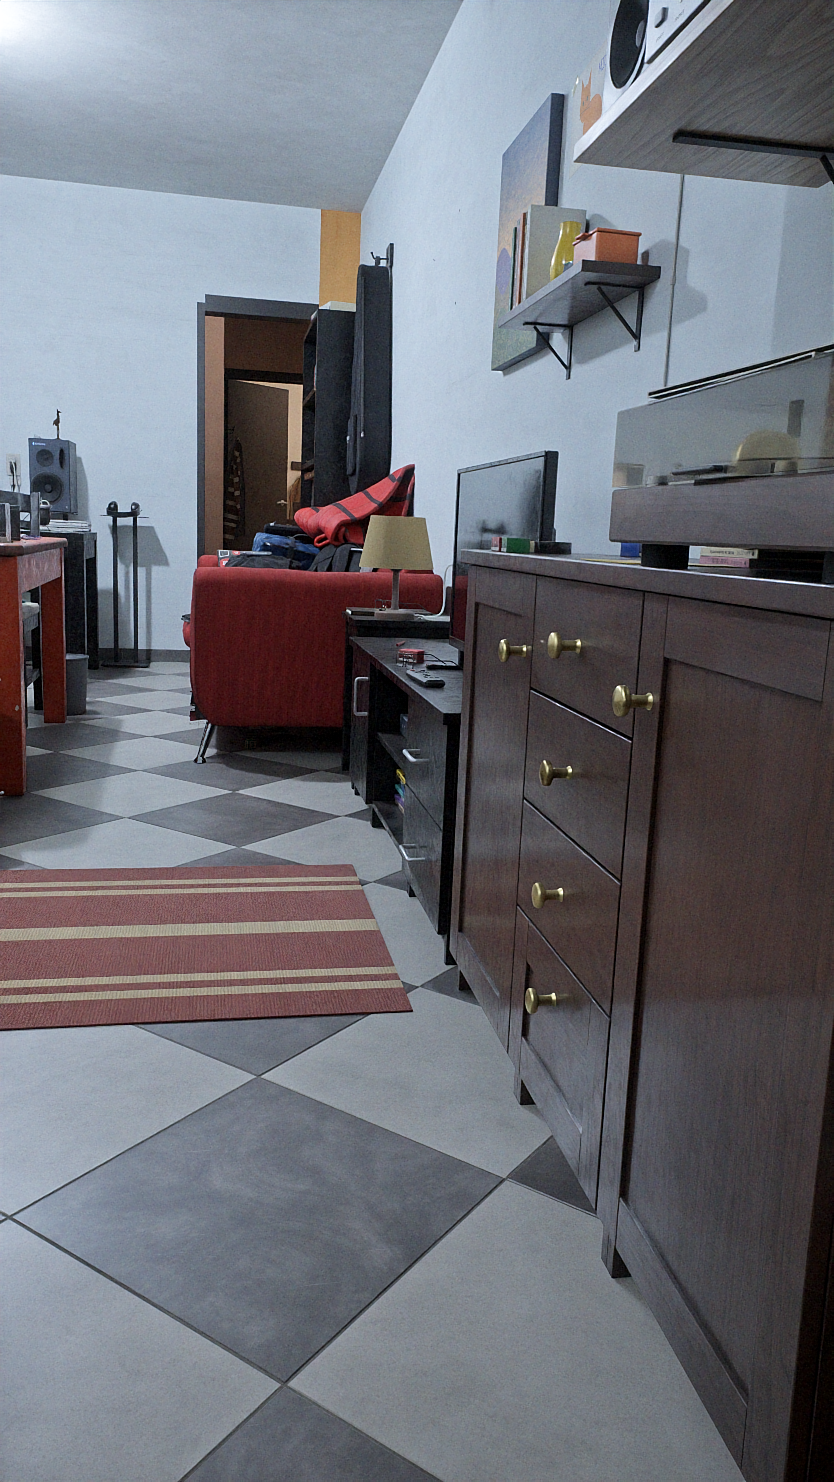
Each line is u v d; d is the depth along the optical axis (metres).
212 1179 1.402
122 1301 1.181
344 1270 1.242
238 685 3.796
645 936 1.124
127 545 6.397
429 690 2.293
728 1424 0.934
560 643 1.295
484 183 3.458
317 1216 1.336
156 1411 1.039
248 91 4.625
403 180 4.914
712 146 1.330
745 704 0.918
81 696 4.646
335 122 4.923
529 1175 1.441
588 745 1.278
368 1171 1.433
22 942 2.141
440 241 4.114
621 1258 1.246
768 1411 0.868
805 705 0.826
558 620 1.391
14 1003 1.873
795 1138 0.827
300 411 11.811
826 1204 0.806
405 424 4.826
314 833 3.004
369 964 2.102
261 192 5.992
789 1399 0.837
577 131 2.583
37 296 6.062
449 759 2.047
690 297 1.968
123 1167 1.421
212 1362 1.101
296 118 4.898
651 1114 1.108
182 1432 1.017
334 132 5.046
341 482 5.657
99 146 5.394
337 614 3.797
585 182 2.526
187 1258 1.252
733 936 0.937
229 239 6.189
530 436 2.939
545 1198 1.393
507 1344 1.142
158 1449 0.998
